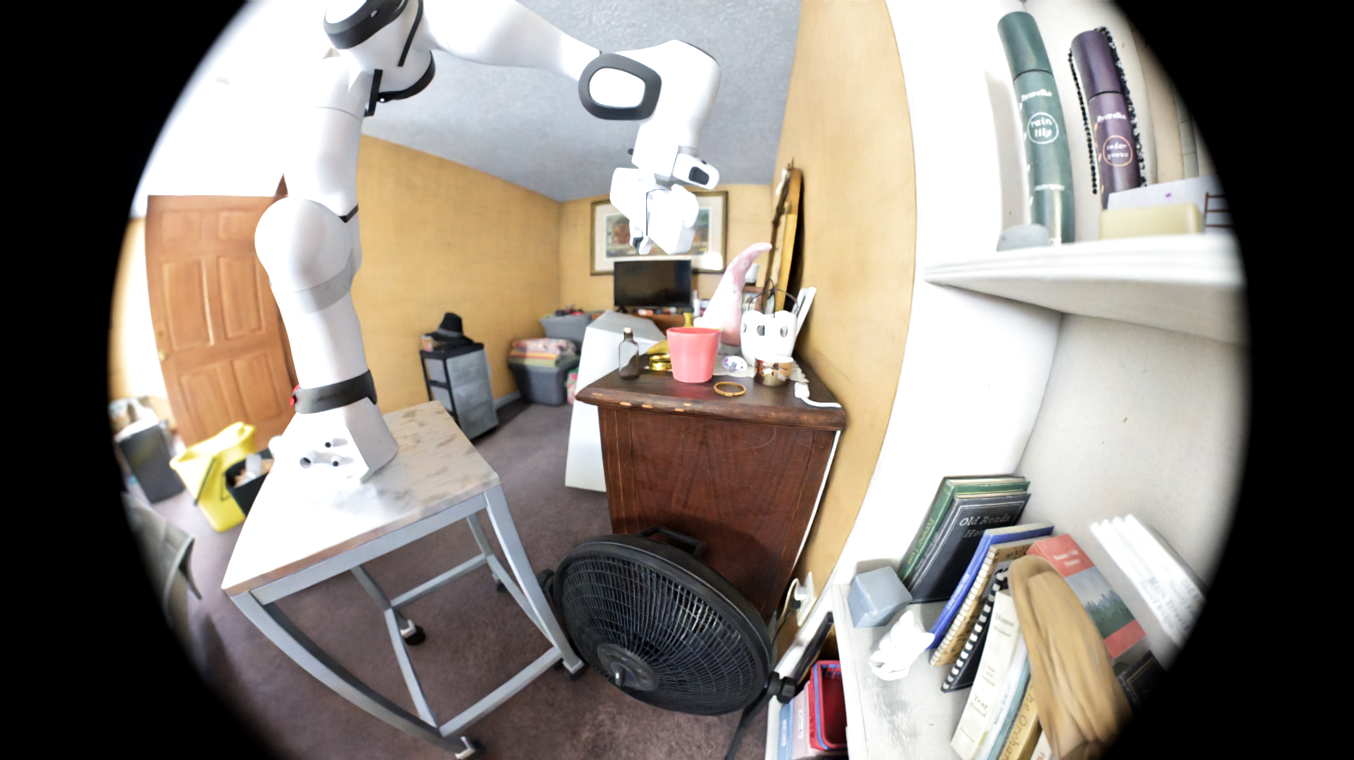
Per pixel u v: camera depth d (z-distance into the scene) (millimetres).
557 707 415
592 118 1263
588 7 514
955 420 267
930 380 265
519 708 388
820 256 689
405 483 275
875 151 309
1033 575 118
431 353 1419
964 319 238
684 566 398
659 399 471
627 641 358
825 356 628
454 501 279
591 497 1286
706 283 2648
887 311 328
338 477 233
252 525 107
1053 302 152
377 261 1107
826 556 429
